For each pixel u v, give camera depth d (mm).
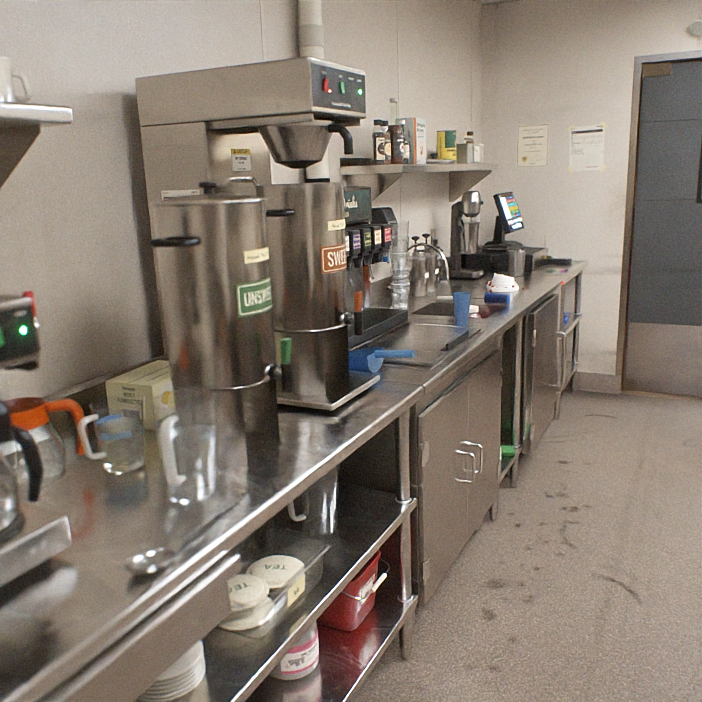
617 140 4435
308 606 1613
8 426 1010
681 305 4531
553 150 4623
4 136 1459
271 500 1363
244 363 1475
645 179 4448
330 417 1814
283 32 2586
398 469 2082
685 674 2142
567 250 4737
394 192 3601
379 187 3056
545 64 4518
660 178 4408
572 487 3425
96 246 1883
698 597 2520
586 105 4467
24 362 1074
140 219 2019
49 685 908
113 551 1191
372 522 1992
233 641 1499
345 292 1916
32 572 1134
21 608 1038
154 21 2003
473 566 2772
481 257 4321
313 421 1789
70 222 1800
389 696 2097
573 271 4213
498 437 2934
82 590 1079
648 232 4515
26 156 1669
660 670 2163
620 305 4665
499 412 2914
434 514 2271
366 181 3077
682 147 4311
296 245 1801
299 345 1871
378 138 2993
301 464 1524
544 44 4491
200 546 1197
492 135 4777
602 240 4621
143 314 2062
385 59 3376
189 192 1861
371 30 3219
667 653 2237
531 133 4657
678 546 2861
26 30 1640
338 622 2048
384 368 2253
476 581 2669
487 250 4332
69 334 1827
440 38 3995
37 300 1730
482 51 4673
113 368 1974
